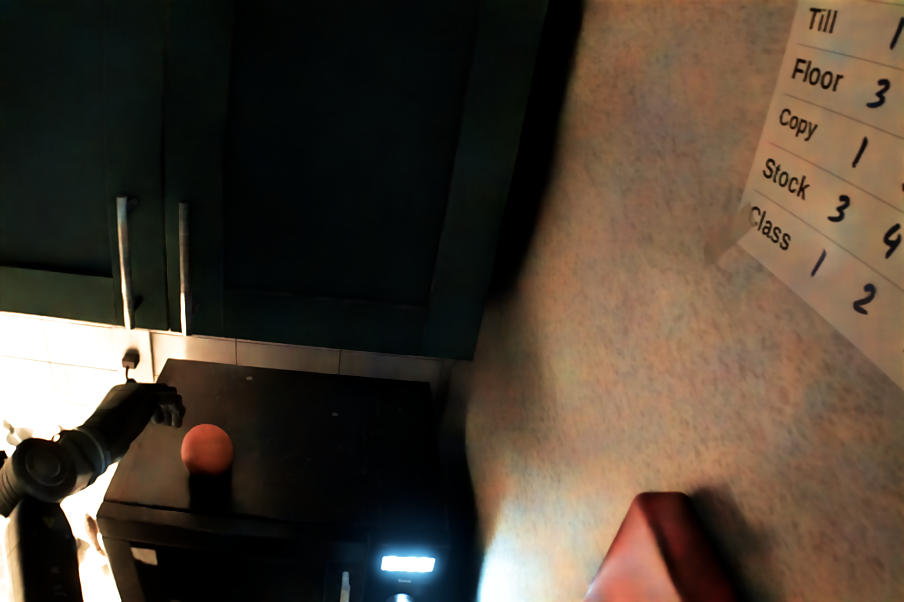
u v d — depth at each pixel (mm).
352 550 777
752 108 329
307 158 666
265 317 744
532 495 651
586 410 537
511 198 873
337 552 777
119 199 609
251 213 688
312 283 737
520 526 678
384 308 755
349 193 690
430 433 998
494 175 689
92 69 588
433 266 743
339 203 694
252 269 720
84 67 586
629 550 345
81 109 606
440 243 722
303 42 606
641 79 481
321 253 720
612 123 536
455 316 770
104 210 664
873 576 207
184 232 636
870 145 235
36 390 1119
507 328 828
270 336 757
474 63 628
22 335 1058
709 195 373
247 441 902
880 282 226
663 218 432
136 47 578
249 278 726
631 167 492
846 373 243
